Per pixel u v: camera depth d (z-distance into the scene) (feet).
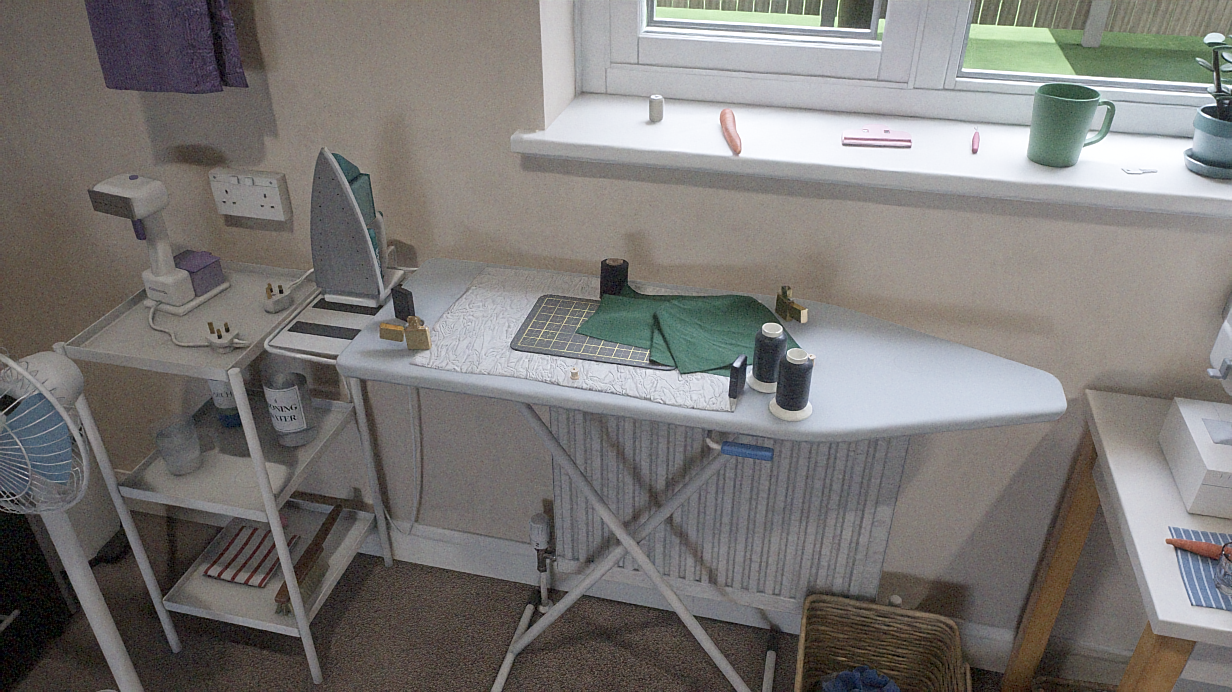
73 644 6.684
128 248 6.405
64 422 4.094
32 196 6.362
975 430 5.563
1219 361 4.180
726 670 5.930
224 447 6.219
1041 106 4.612
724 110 5.220
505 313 5.021
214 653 6.617
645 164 5.119
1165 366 5.063
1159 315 4.920
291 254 6.093
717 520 6.030
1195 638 3.780
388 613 6.928
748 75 5.474
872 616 6.040
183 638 6.730
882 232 5.042
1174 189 4.482
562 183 5.346
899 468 5.470
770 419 4.218
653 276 5.529
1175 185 4.524
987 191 4.642
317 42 5.244
